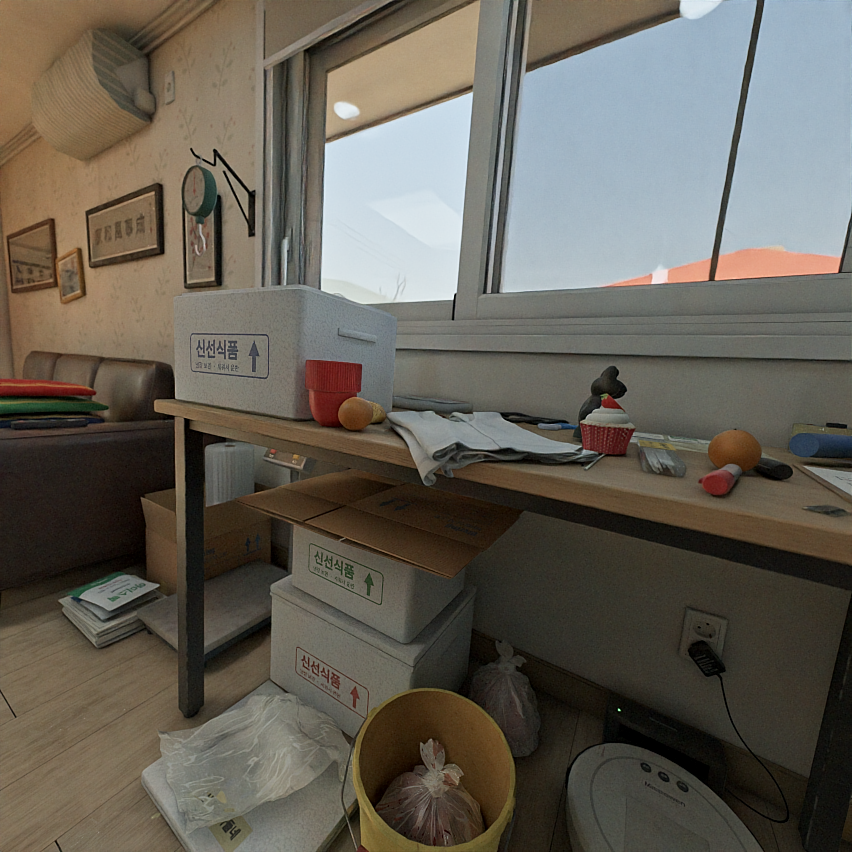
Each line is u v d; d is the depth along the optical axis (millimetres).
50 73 1871
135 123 1829
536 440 463
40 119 2004
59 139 2049
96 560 1311
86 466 1240
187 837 638
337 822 672
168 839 656
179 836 654
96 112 1801
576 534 952
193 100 1644
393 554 632
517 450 406
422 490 998
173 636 1023
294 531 938
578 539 951
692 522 310
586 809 669
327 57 1339
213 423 664
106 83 1675
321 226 1563
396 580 773
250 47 1432
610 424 486
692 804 690
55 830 659
